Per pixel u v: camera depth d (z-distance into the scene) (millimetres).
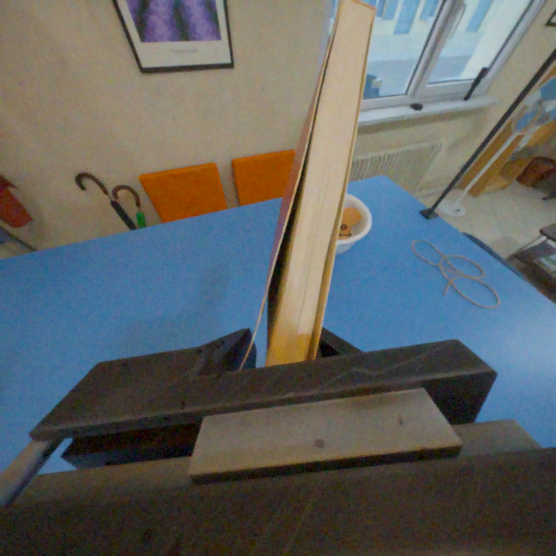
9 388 472
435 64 1314
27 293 621
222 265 696
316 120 52
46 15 697
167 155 1152
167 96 965
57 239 1279
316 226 57
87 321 571
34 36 719
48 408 451
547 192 2578
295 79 1103
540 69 499
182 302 610
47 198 1096
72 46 764
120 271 675
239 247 747
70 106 876
